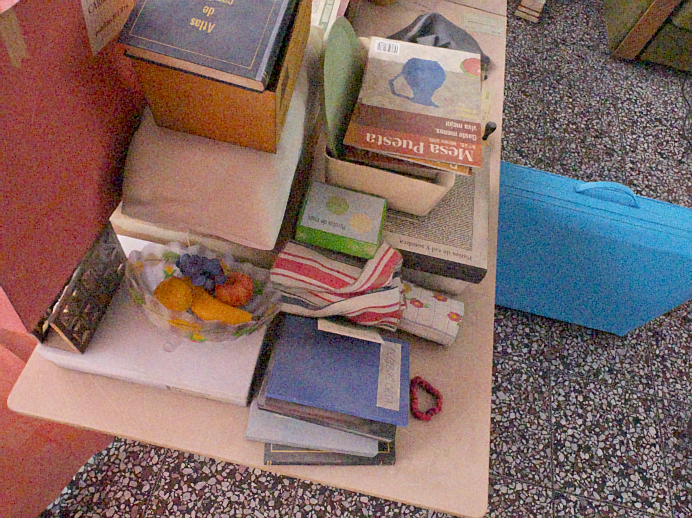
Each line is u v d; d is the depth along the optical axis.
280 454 0.787
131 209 0.716
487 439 0.877
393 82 0.903
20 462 1.078
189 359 0.776
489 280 1.042
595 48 2.823
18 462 1.070
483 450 0.866
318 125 1.053
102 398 0.811
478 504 0.821
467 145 0.843
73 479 1.394
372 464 0.807
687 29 2.539
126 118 0.698
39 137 0.517
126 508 1.380
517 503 1.548
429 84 0.910
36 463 1.149
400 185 0.836
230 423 0.822
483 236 0.918
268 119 0.621
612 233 1.380
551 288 1.668
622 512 1.586
